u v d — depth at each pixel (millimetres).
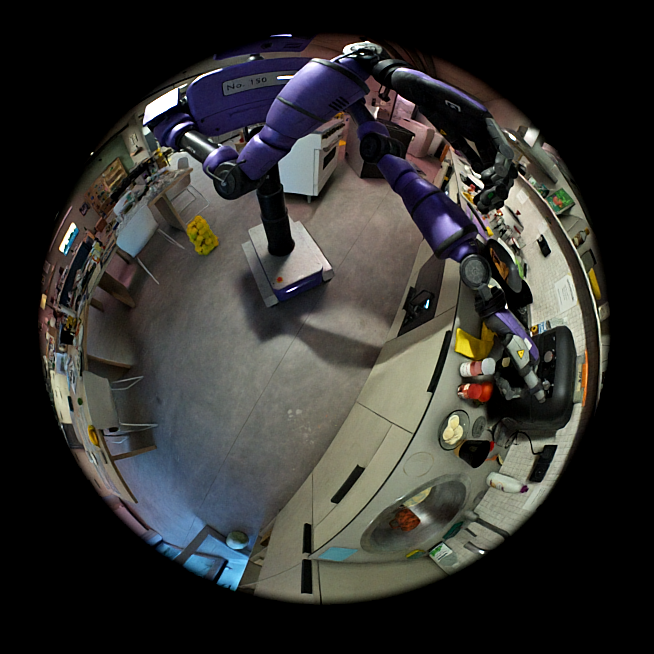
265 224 943
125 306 1284
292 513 621
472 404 381
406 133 1263
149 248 1553
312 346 1313
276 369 1246
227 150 285
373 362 1300
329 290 1458
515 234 615
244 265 1494
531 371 178
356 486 432
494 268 467
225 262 1498
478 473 292
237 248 1552
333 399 1204
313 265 1199
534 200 404
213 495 819
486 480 269
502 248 520
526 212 541
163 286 1392
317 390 1219
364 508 284
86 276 542
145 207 785
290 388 1211
